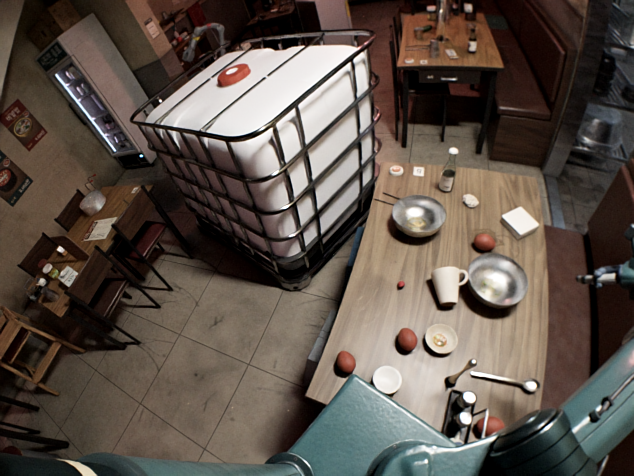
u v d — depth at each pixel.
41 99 3.018
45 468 0.066
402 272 0.905
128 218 1.872
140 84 3.269
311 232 1.563
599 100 0.630
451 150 0.800
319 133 1.130
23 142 3.033
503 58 1.259
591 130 0.807
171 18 3.916
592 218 0.604
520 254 0.681
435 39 1.216
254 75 1.325
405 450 0.296
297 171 1.232
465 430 0.591
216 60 1.836
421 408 0.689
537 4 0.788
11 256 3.308
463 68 1.159
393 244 0.969
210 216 2.142
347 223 1.784
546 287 0.592
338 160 1.280
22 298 3.542
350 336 0.906
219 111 1.283
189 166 1.680
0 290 3.307
